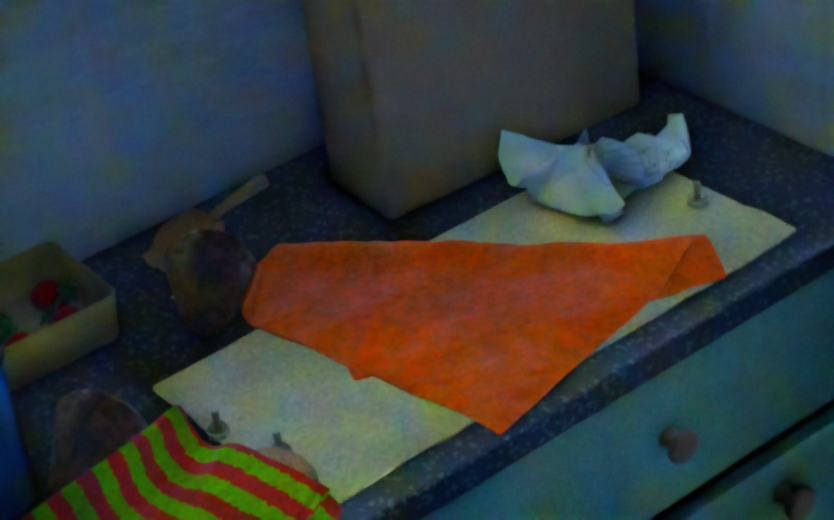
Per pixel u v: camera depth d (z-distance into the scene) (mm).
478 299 1698
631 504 1707
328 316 1697
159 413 1631
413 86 1783
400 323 1680
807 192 1792
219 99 1878
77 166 1807
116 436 1522
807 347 1780
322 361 1653
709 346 1688
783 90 1903
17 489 1526
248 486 1477
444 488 1527
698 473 1751
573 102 1908
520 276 1718
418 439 1551
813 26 1829
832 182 1801
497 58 1828
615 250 1720
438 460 1537
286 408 1609
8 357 1654
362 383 1623
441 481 1521
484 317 1671
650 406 1669
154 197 1875
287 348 1669
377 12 1725
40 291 1752
